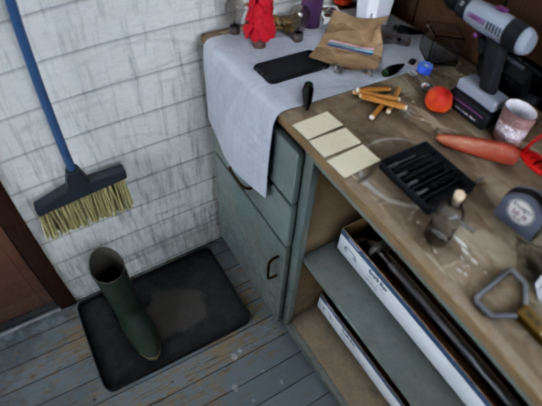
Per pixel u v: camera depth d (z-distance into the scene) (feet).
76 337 4.525
